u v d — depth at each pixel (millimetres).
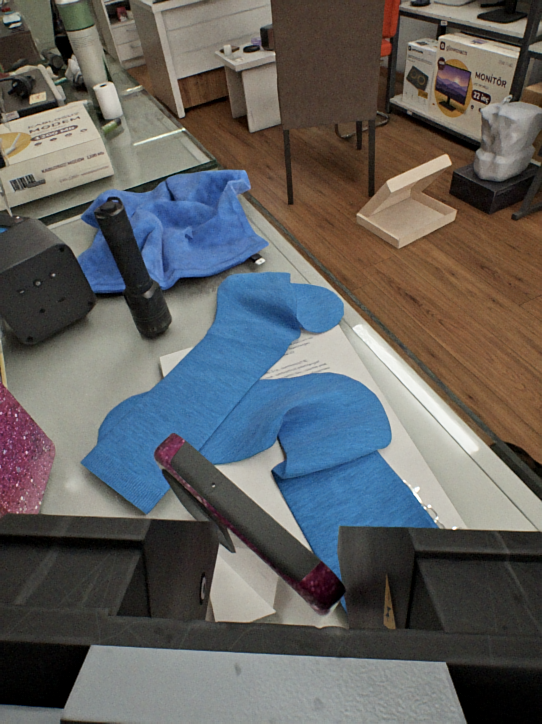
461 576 66
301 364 427
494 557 68
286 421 381
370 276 2014
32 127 782
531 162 2302
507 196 2179
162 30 3141
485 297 1837
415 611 69
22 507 336
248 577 222
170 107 3677
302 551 133
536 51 2057
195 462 150
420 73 2785
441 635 53
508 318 1746
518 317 1743
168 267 532
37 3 5481
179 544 97
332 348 435
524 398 1502
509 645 52
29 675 54
